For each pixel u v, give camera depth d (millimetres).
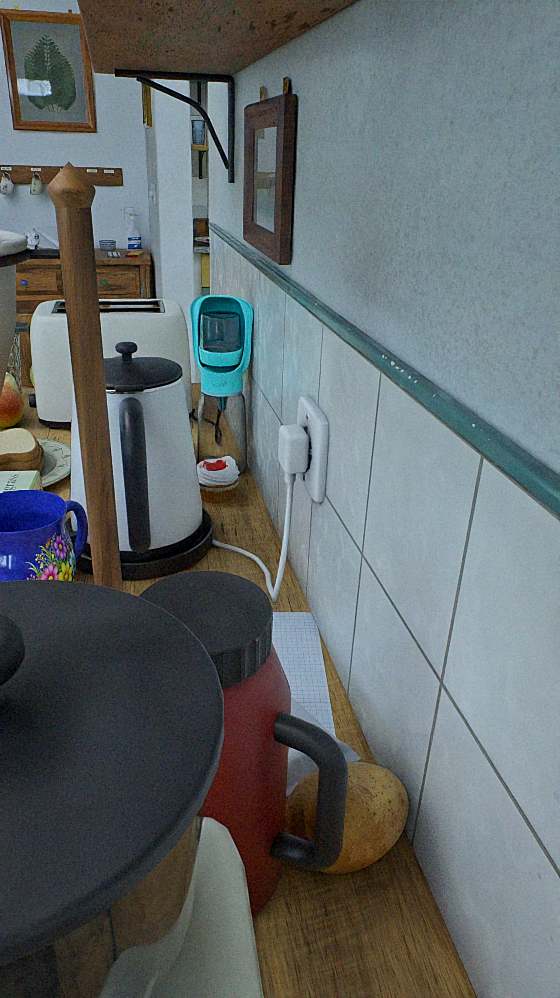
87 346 451
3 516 694
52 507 693
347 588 590
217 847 260
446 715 410
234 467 947
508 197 326
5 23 3351
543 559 301
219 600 378
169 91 974
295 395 727
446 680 407
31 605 210
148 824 144
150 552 768
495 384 349
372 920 435
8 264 399
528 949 335
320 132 611
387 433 474
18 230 3781
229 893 247
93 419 473
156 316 1119
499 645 343
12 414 1150
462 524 373
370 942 423
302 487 724
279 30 620
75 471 759
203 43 710
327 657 661
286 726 370
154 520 756
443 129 385
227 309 955
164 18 581
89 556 784
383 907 443
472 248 363
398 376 441
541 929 323
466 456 364
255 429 973
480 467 350
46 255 428
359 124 515
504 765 346
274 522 884
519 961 345
